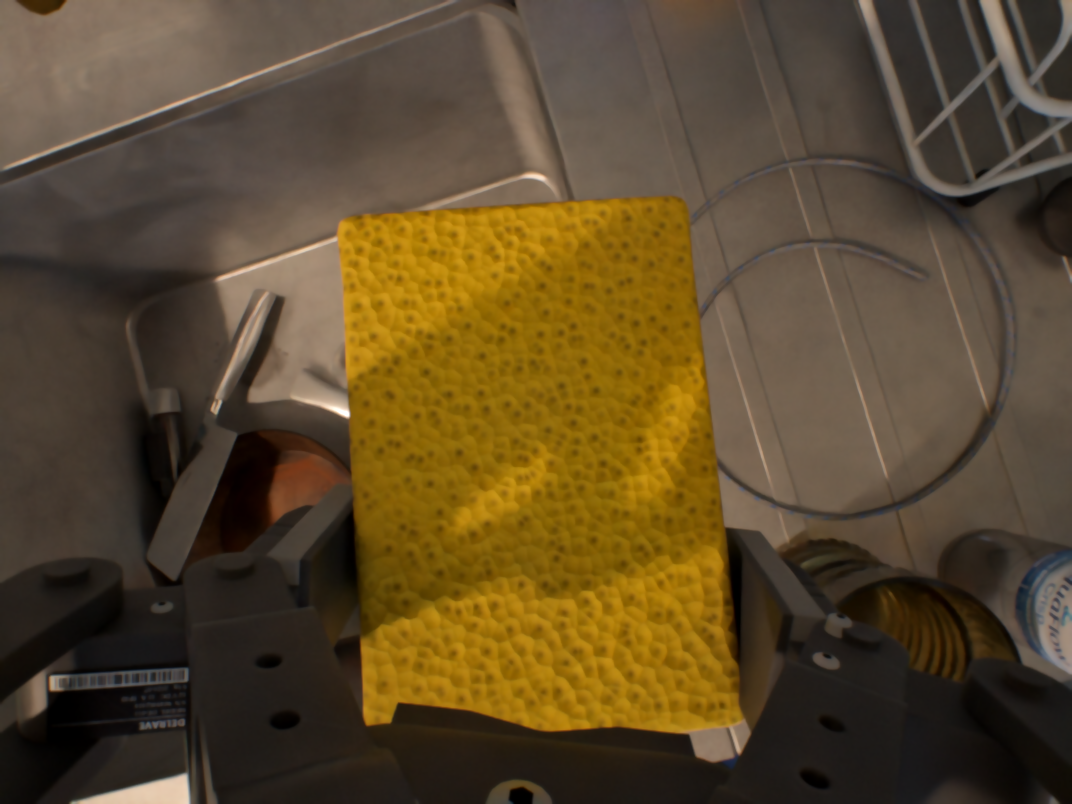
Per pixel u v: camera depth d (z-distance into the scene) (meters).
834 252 0.378
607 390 0.119
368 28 0.417
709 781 0.064
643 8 0.395
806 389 0.379
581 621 0.114
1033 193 0.367
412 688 0.111
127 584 0.619
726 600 0.116
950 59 0.375
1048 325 0.365
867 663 0.086
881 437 0.372
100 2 0.440
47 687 0.081
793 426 0.379
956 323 0.370
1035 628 0.271
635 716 0.112
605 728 0.071
